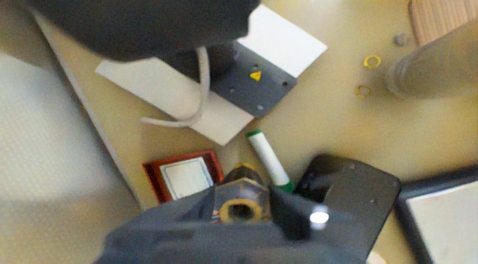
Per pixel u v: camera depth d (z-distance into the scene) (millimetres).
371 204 154
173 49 74
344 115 197
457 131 197
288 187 186
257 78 168
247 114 183
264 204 127
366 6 182
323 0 183
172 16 55
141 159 209
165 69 179
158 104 184
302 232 69
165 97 183
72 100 218
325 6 183
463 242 179
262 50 175
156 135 205
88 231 173
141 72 180
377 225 154
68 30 54
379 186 156
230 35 71
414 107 194
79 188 182
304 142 202
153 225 57
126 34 59
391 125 197
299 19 185
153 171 207
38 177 154
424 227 177
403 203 182
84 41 59
